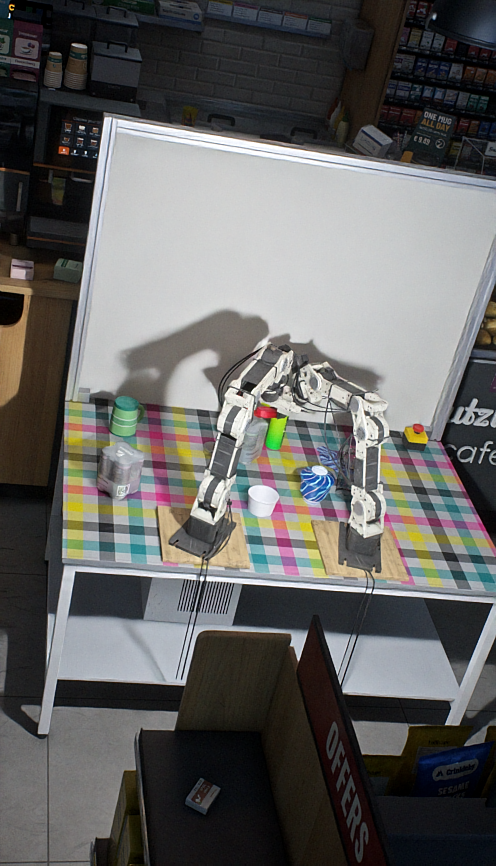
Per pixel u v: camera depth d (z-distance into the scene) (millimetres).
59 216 4100
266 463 3676
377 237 3635
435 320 3828
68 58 3988
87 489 3344
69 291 3920
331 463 3754
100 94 3976
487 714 3915
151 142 3372
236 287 3662
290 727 1900
